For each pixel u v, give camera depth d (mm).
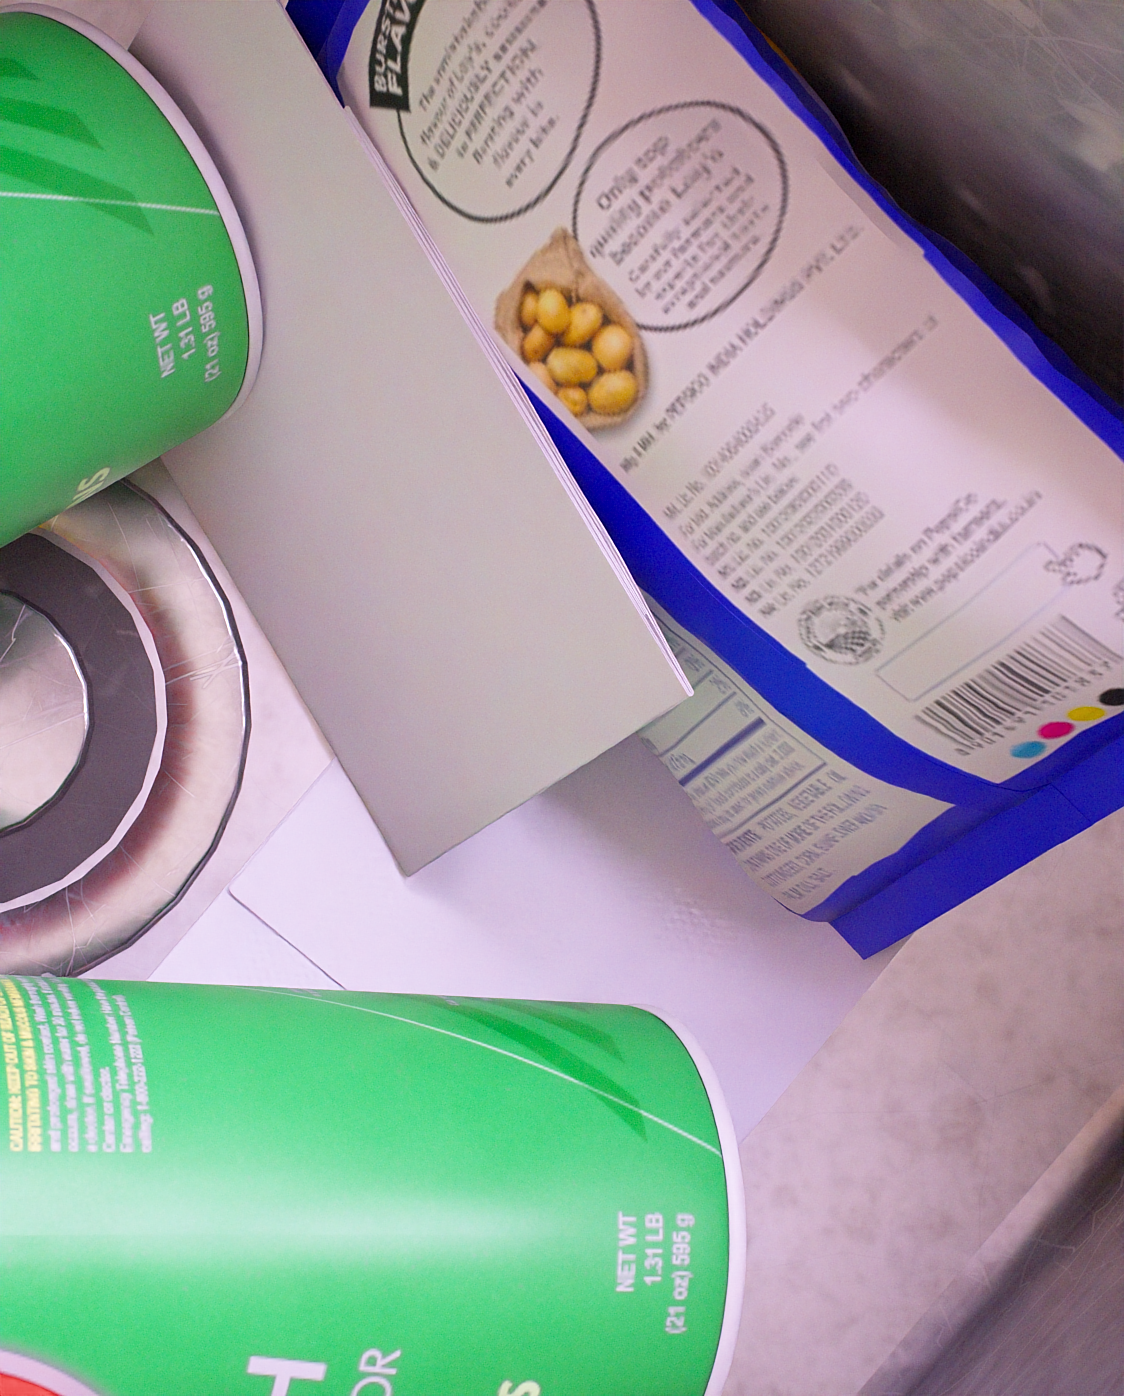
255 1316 313
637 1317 335
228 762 403
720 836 382
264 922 403
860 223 300
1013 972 403
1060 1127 402
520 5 303
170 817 403
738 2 321
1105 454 296
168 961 403
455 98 316
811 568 319
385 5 322
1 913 403
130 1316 307
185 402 362
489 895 402
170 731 404
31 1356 303
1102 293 312
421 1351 323
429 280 333
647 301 310
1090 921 403
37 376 337
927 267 300
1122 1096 401
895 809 351
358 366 353
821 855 370
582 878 402
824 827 362
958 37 283
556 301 319
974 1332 395
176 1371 311
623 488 332
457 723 371
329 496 372
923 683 323
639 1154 339
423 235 332
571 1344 332
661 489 326
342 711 395
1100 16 255
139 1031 323
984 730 325
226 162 357
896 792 347
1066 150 286
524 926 402
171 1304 309
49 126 342
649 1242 336
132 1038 321
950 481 301
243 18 340
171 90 360
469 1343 326
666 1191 339
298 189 347
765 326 305
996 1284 398
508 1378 330
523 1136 333
